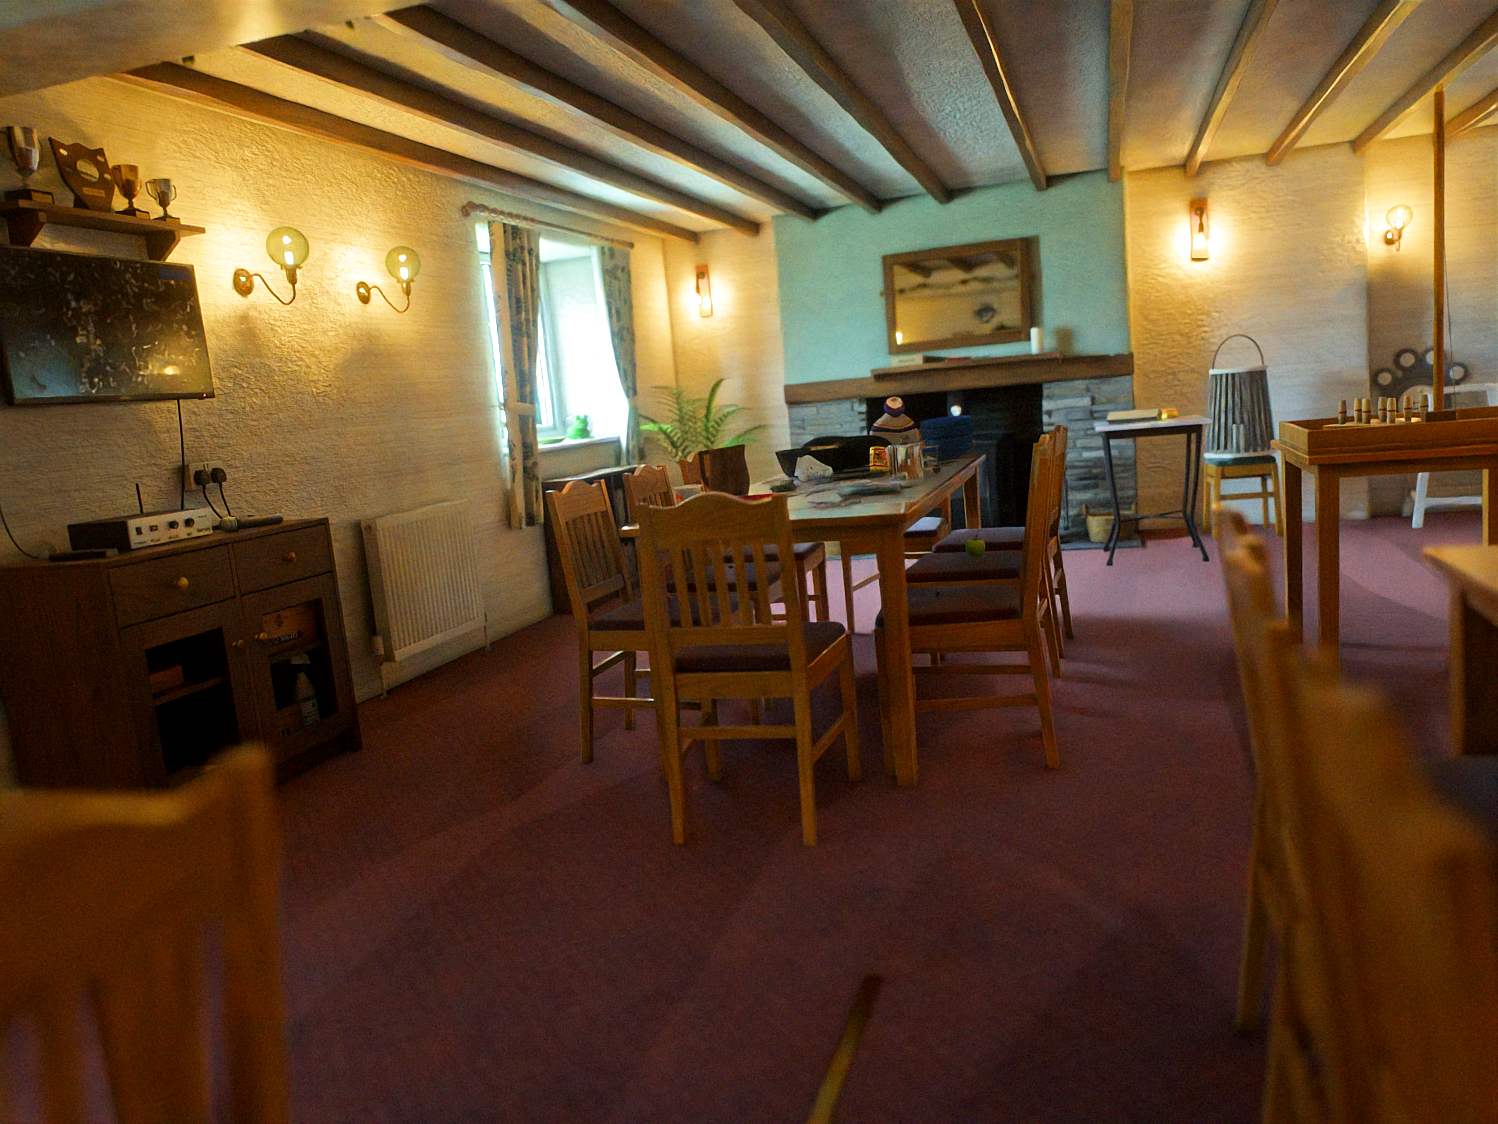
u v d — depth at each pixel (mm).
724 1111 1705
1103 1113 1622
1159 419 5884
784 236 7266
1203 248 6760
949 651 3682
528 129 4522
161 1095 1046
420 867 2754
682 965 2159
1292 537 4021
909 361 7031
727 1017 1963
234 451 3900
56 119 3284
